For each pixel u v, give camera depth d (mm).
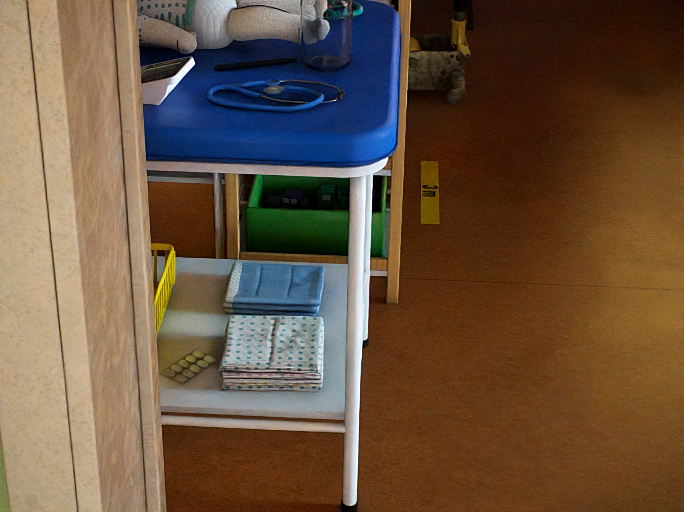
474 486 2615
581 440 2752
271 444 2721
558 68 4614
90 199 800
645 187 3802
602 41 4861
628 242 3510
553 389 2911
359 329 2341
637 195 3756
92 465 851
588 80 4520
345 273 2905
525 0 5259
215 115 2174
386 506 2557
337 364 2593
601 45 4823
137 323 951
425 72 4323
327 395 2501
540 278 3336
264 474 2635
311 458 2683
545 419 2813
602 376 2959
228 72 2342
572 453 2713
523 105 4318
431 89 4351
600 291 3285
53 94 729
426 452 2707
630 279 3339
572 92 4423
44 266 782
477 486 2615
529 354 3031
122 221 897
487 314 3180
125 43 849
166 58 2396
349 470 2486
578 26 5000
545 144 4051
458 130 4132
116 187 874
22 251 778
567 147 4035
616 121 4216
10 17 709
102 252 839
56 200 760
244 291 2754
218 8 2405
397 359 3003
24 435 843
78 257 778
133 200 903
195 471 2640
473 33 4912
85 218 789
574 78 4534
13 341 809
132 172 893
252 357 2515
